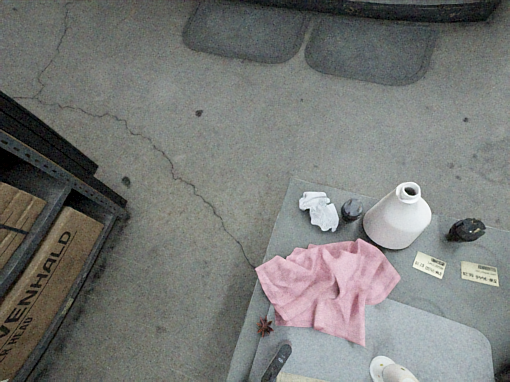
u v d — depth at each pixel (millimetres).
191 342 1393
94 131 1876
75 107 1957
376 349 585
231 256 1512
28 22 2240
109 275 1545
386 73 1785
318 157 1654
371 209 619
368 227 631
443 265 627
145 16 2182
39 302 1299
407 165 1584
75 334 1463
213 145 1753
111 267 1559
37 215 1185
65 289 1407
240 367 602
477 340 578
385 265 625
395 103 1721
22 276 1219
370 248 634
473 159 1559
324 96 1789
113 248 1594
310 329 609
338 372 579
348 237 668
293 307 597
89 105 1952
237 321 1403
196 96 1890
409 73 1768
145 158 1769
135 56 2060
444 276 622
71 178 1240
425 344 581
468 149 1580
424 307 605
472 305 600
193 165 1720
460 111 1660
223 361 1352
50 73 2075
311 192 697
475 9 1796
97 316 1480
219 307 1433
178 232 1587
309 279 636
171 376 1354
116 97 1953
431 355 575
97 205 1580
